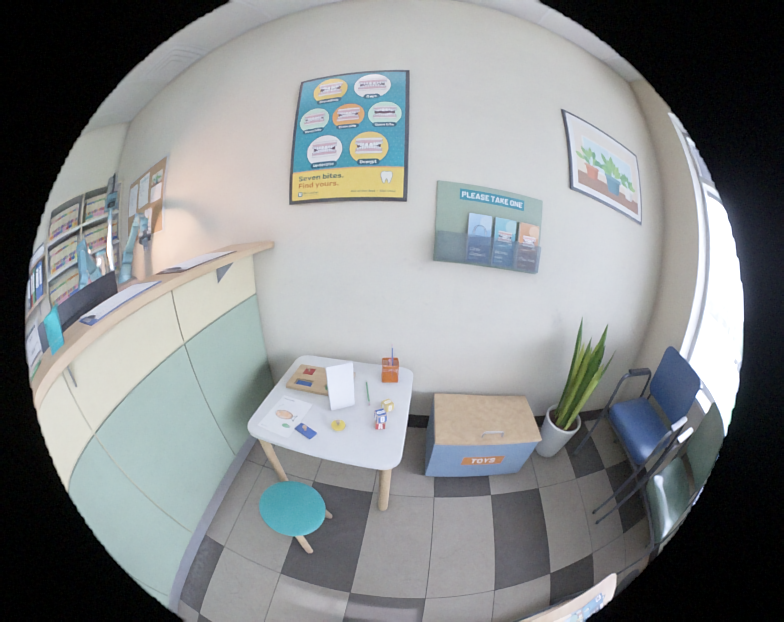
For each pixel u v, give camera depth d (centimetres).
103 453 23.1
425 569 64.4
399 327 124.3
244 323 117.1
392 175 94.0
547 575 41.7
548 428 112.3
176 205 108.0
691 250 40.5
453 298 114.7
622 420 75.7
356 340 130.3
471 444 99.3
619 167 63.9
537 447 121.6
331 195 100.5
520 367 124.8
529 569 50.4
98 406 27.4
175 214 110.8
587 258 94.3
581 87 45.1
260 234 112.7
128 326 45.0
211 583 32.0
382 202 101.0
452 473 112.2
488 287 110.2
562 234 92.9
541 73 51.0
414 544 78.2
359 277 116.5
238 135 88.6
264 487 100.1
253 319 125.4
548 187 84.8
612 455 97.7
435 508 97.0
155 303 57.5
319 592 49.5
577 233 90.6
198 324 82.4
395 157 90.3
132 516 21.9
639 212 70.9
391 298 118.7
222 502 82.9
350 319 125.9
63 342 14.0
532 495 93.6
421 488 109.1
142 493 34.1
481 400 125.5
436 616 37.3
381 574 62.6
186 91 63.6
